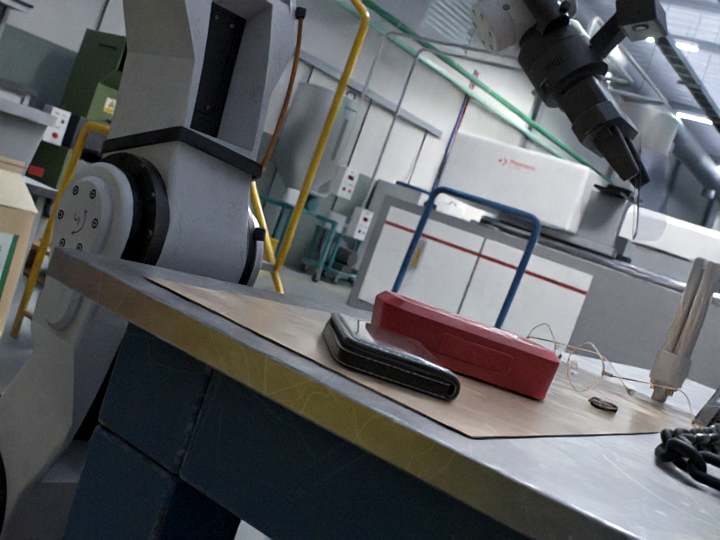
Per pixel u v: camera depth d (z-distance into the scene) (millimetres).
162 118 813
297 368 427
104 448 550
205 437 504
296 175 8234
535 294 5631
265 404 483
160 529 520
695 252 5655
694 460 498
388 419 393
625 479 438
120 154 814
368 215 9425
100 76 6075
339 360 471
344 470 450
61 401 832
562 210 6019
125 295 497
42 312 820
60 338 796
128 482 534
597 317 5393
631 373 1335
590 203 6080
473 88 11040
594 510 347
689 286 973
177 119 799
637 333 5242
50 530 929
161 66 826
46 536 930
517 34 1057
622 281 5333
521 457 403
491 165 6360
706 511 426
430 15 9961
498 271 5794
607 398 805
